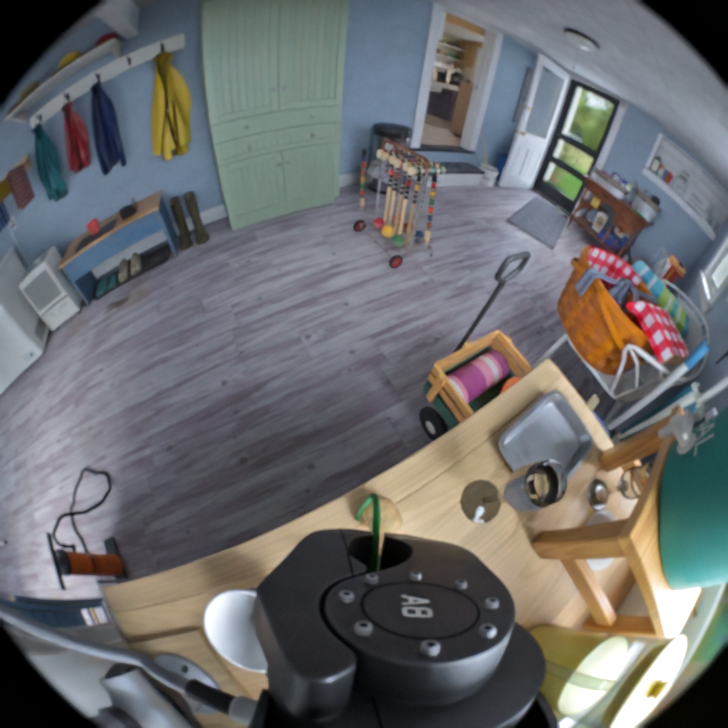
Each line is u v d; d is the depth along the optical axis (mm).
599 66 746
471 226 2146
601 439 371
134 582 199
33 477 673
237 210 1693
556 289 1818
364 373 1284
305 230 1882
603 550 168
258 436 1081
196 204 1617
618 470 339
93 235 1136
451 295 1620
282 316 1425
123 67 445
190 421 1074
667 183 1341
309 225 1923
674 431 158
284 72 1004
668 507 131
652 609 90
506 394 405
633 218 1728
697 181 959
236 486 960
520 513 308
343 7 675
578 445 361
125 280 1488
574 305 879
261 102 1126
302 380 1238
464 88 2395
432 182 1239
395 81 1603
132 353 1219
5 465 583
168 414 1074
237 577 242
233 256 1684
